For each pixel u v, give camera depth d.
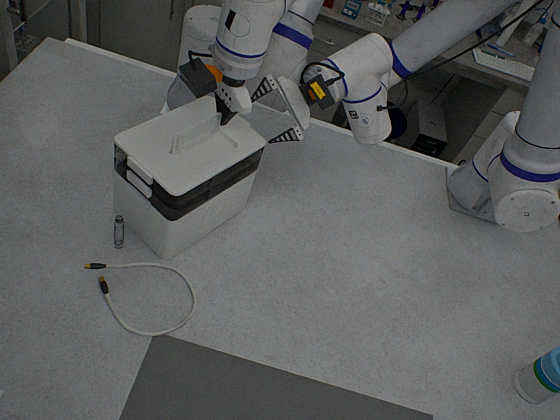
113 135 1.318
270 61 1.247
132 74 1.505
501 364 1.177
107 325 0.978
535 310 1.322
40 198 1.127
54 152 1.225
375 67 1.105
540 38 2.654
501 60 2.297
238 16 0.844
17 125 1.249
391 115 2.500
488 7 1.078
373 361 1.088
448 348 1.165
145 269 1.082
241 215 1.258
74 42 1.534
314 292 1.165
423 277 1.290
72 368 0.907
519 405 1.117
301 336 1.079
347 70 1.086
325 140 1.553
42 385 0.875
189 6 2.237
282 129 1.530
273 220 1.276
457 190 1.503
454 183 1.518
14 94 1.316
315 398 0.996
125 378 0.922
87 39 2.449
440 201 1.512
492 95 2.404
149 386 0.924
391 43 1.225
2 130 1.226
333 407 0.994
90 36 2.434
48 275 1.012
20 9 1.542
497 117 2.398
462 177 1.501
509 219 1.265
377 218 1.387
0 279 0.979
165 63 2.478
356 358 1.081
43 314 0.957
